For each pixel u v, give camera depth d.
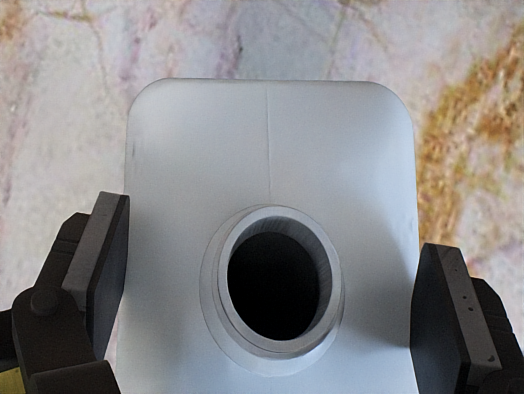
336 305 0.144
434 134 0.354
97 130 0.377
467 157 0.349
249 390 0.162
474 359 0.129
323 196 0.171
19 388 0.134
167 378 0.167
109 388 0.112
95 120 0.378
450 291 0.145
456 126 0.353
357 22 0.372
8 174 0.377
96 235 0.157
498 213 0.342
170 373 0.167
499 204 0.342
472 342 0.133
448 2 0.368
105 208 0.166
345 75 0.367
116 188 0.368
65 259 0.157
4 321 0.140
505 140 0.349
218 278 0.148
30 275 0.363
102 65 0.385
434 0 0.370
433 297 0.150
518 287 0.333
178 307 0.170
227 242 0.149
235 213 0.170
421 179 0.350
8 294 0.363
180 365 0.167
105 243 0.155
